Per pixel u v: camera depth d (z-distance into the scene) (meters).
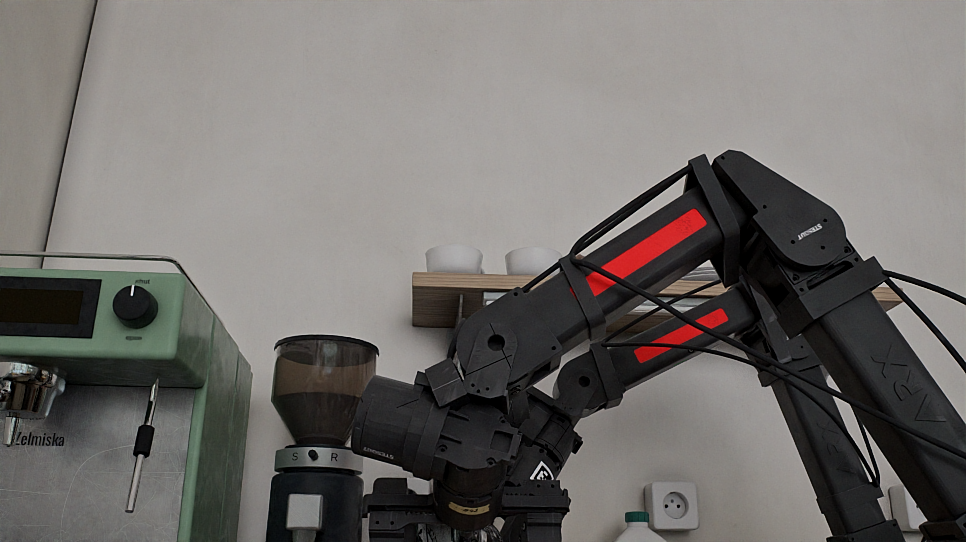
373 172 1.446
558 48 1.565
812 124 1.553
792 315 0.654
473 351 0.619
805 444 0.960
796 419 0.966
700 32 1.604
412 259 1.396
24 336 0.794
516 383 0.629
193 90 1.473
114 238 1.367
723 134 1.529
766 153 1.523
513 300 0.638
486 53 1.548
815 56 1.607
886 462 1.341
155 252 1.365
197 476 0.898
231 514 1.068
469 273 1.179
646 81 1.555
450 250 1.242
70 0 1.415
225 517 1.035
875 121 1.567
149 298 0.793
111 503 0.873
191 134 1.443
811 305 0.627
